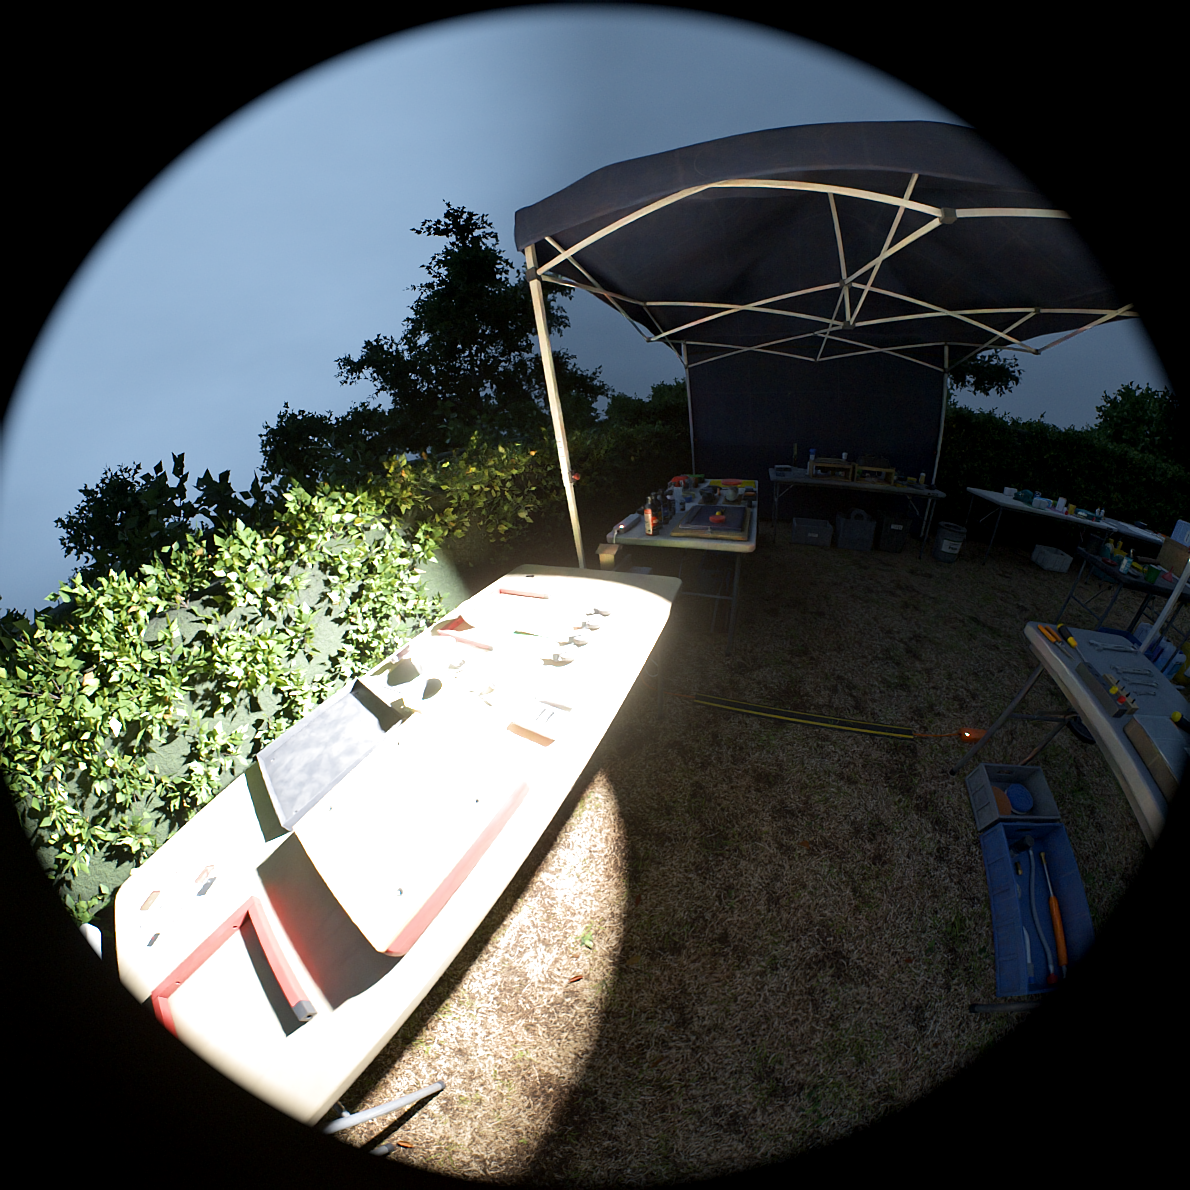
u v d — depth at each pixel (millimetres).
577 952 615
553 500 1834
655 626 863
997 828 456
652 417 3901
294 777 487
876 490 2281
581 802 1102
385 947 213
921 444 2292
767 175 519
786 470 2991
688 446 3904
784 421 2970
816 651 1617
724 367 2944
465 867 337
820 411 2717
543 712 638
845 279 1139
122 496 11261
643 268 1339
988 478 2070
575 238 994
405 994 185
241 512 3044
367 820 373
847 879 632
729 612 2075
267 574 704
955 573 2006
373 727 627
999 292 638
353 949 224
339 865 299
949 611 1616
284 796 440
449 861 326
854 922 506
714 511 1645
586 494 2187
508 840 402
